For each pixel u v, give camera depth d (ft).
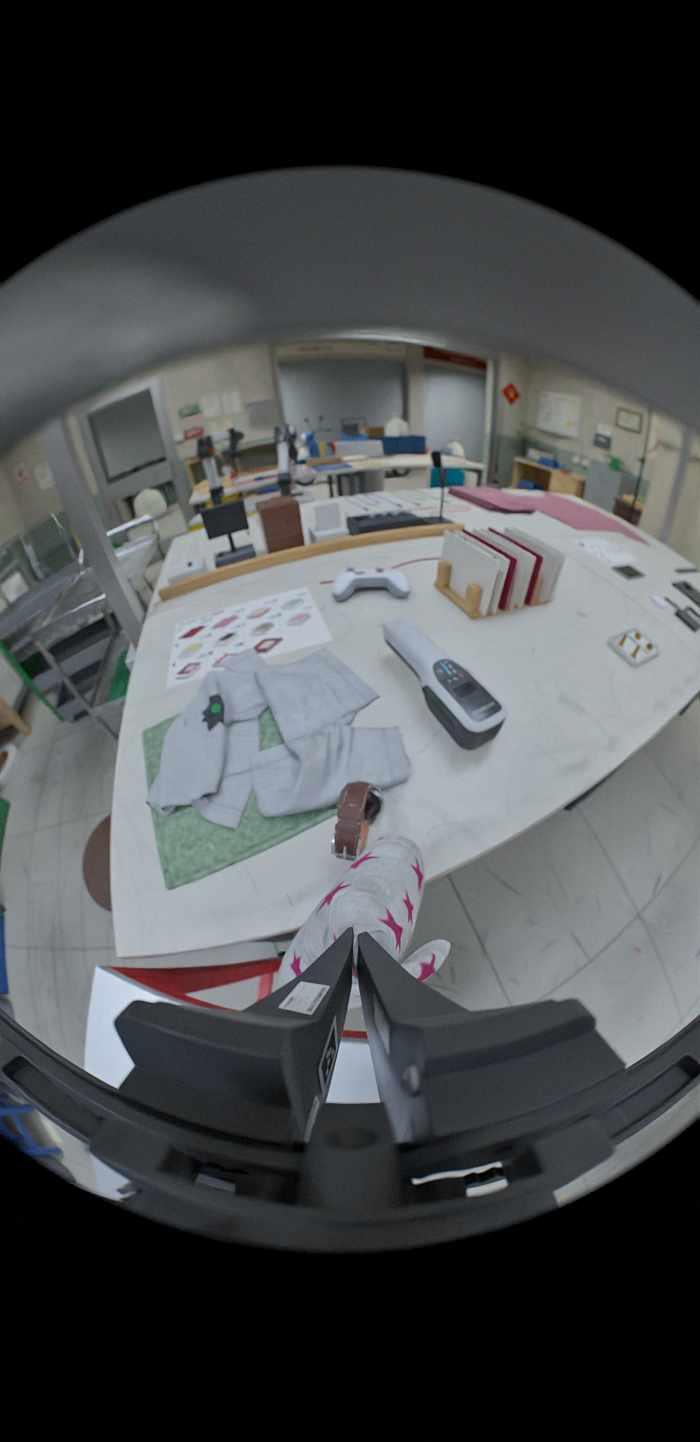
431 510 3.337
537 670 1.471
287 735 1.283
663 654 1.493
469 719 1.088
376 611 1.892
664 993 1.391
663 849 2.609
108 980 0.606
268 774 1.200
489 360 7.187
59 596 2.588
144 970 0.812
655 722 1.171
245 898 0.916
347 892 0.442
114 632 3.908
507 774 1.126
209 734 1.278
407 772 1.129
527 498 4.023
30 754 4.580
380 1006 0.170
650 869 2.513
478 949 2.479
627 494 6.786
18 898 2.733
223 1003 2.260
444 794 1.107
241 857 1.000
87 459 6.391
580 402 6.395
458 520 3.063
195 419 7.044
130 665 2.284
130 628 2.115
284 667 1.569
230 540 2.327
